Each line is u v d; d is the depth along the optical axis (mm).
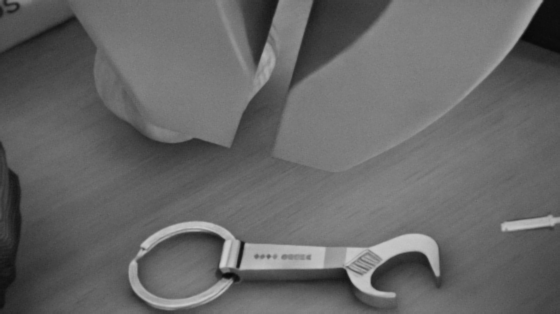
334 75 137
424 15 122
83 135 305
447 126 281
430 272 241
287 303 242
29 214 282
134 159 292
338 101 143
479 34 123
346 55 132
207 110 155
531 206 253
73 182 289
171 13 132
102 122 308
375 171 272
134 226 271
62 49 343
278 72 313
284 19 334
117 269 260
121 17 136
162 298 245
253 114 299
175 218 271
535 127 274
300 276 245
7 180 248
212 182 279
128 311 249
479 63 128
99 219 276
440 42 125
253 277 246
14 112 320
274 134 290
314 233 258
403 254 242
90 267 262
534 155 266
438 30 124
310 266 242
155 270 258
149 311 248
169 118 160
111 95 280
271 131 292
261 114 298
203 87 148
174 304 243
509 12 118
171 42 139
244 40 139
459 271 241
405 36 126
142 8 133
